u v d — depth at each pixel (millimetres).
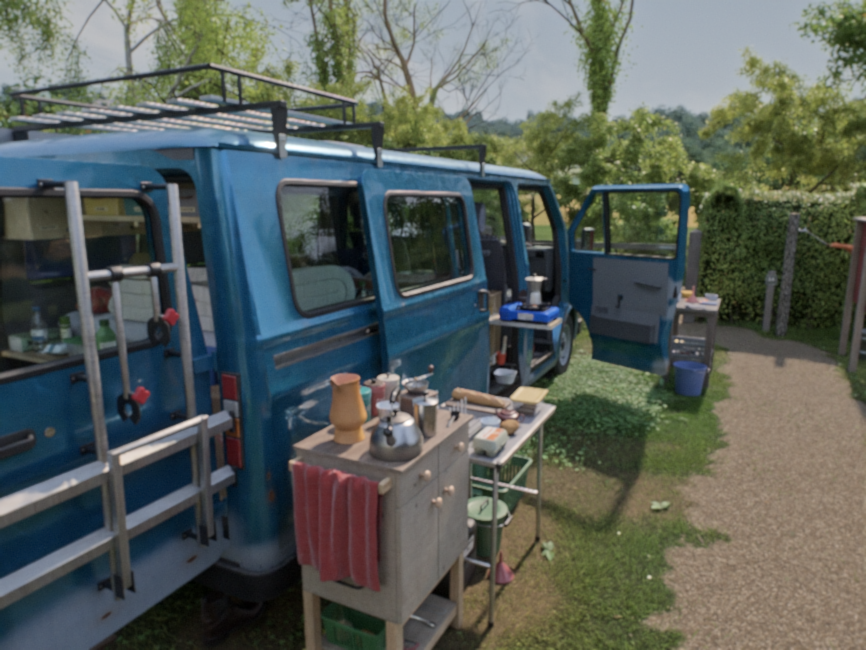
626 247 8791
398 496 1839
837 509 3365
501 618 2487
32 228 2683
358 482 1821
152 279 1723
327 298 2855
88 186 1647
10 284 2917
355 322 2544
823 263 7884
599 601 2592
